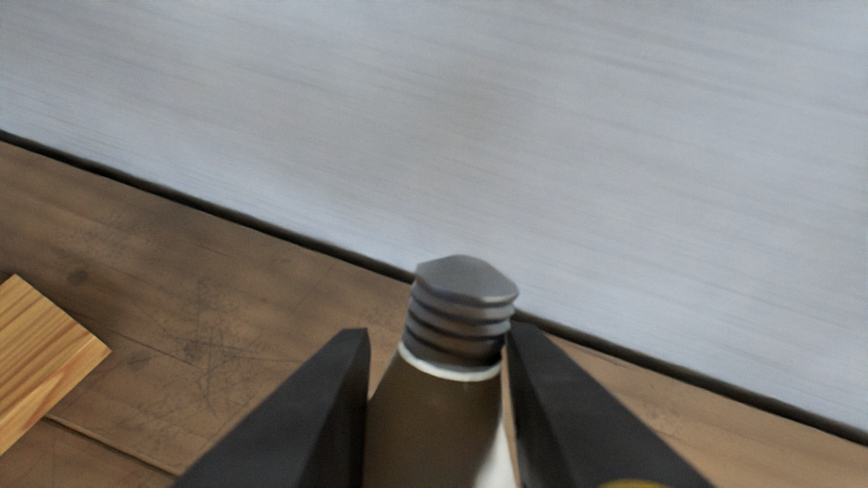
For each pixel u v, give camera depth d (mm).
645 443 88
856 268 224
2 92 375
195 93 296
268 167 326
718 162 209
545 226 274
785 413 326
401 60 227
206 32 257
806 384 296
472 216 290
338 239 362
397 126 258
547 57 201
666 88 193
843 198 201
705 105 193
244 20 242
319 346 326
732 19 168
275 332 331
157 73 295
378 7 211
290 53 247
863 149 184
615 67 194
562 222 267
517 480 289
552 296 321
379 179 295
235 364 321
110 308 339
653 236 252
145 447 298
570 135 224
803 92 177
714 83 185
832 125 182
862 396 287
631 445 88
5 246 361
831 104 177
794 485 288
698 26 173
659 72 189
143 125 341
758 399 325
